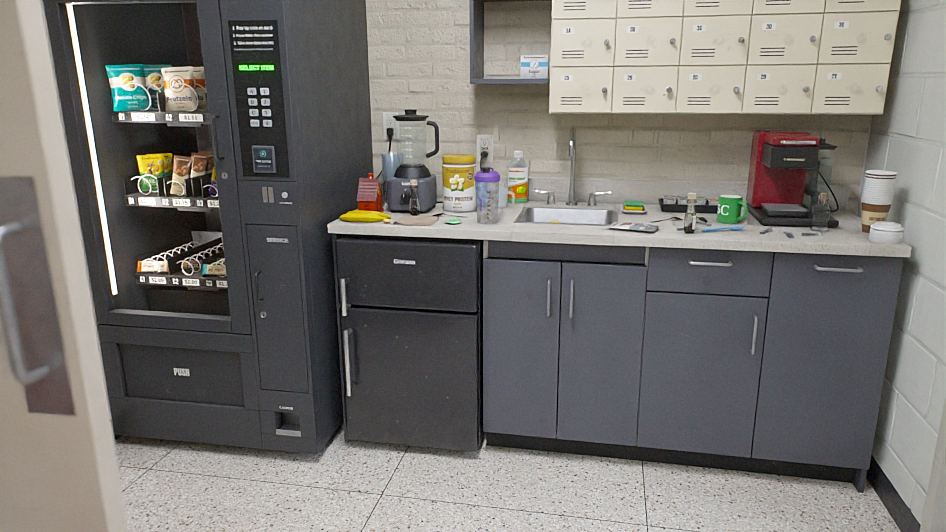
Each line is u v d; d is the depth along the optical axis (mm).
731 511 2312
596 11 2477
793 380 2338
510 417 2580
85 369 1116
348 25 2666
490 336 2508
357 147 2819
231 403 2593
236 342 2501
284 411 2541
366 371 2589
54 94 1030
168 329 2548
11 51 983
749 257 2258
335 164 2601
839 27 2346
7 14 969
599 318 2411
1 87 1001
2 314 1040
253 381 2532
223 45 2219
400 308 2523
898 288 2196
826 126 2665
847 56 2364
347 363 2527
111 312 2571
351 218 2494
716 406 2414
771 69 2419
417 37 2870
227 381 2571
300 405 2521
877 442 2429
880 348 2256
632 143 2819
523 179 2850
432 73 2898
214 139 2265
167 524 2254
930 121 2151
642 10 2447
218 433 2624
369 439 2666
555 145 2882
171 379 2616
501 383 2550
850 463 2377
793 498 2384
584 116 2823
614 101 2546
